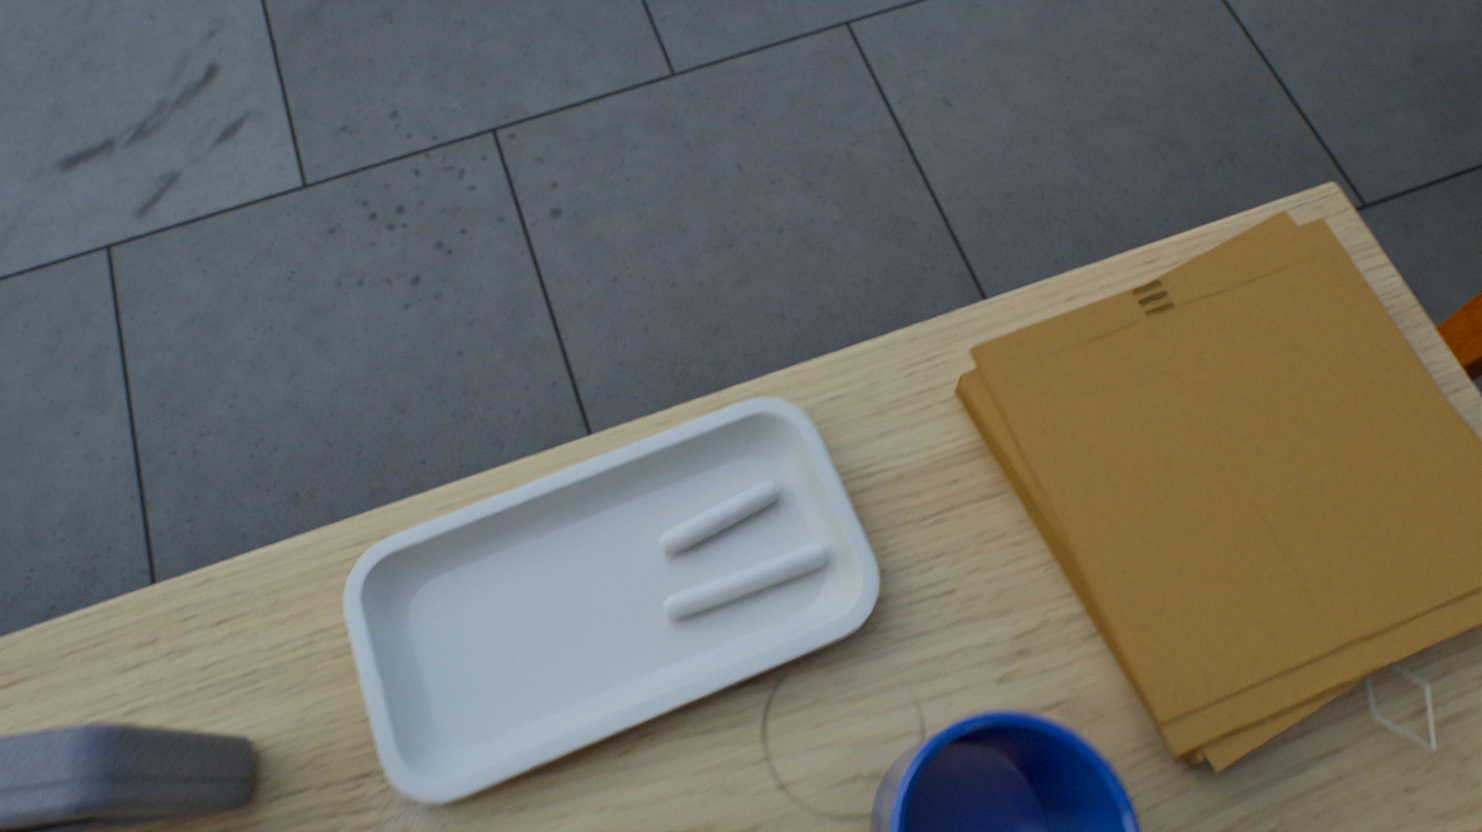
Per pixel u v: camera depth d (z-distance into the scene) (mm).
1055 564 420
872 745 394
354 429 1358
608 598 415
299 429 1359
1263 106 1531
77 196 1503
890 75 1563
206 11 1631
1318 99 1534
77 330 1420
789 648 389
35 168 1522
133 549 1301
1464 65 1554
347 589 400
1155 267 471
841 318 1409
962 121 1529
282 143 1533
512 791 390
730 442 434
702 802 388
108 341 1412
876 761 392
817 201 1480
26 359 1404
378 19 1619
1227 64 1561
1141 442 410
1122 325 429
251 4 1635
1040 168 1496
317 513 1315
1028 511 424
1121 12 1602
